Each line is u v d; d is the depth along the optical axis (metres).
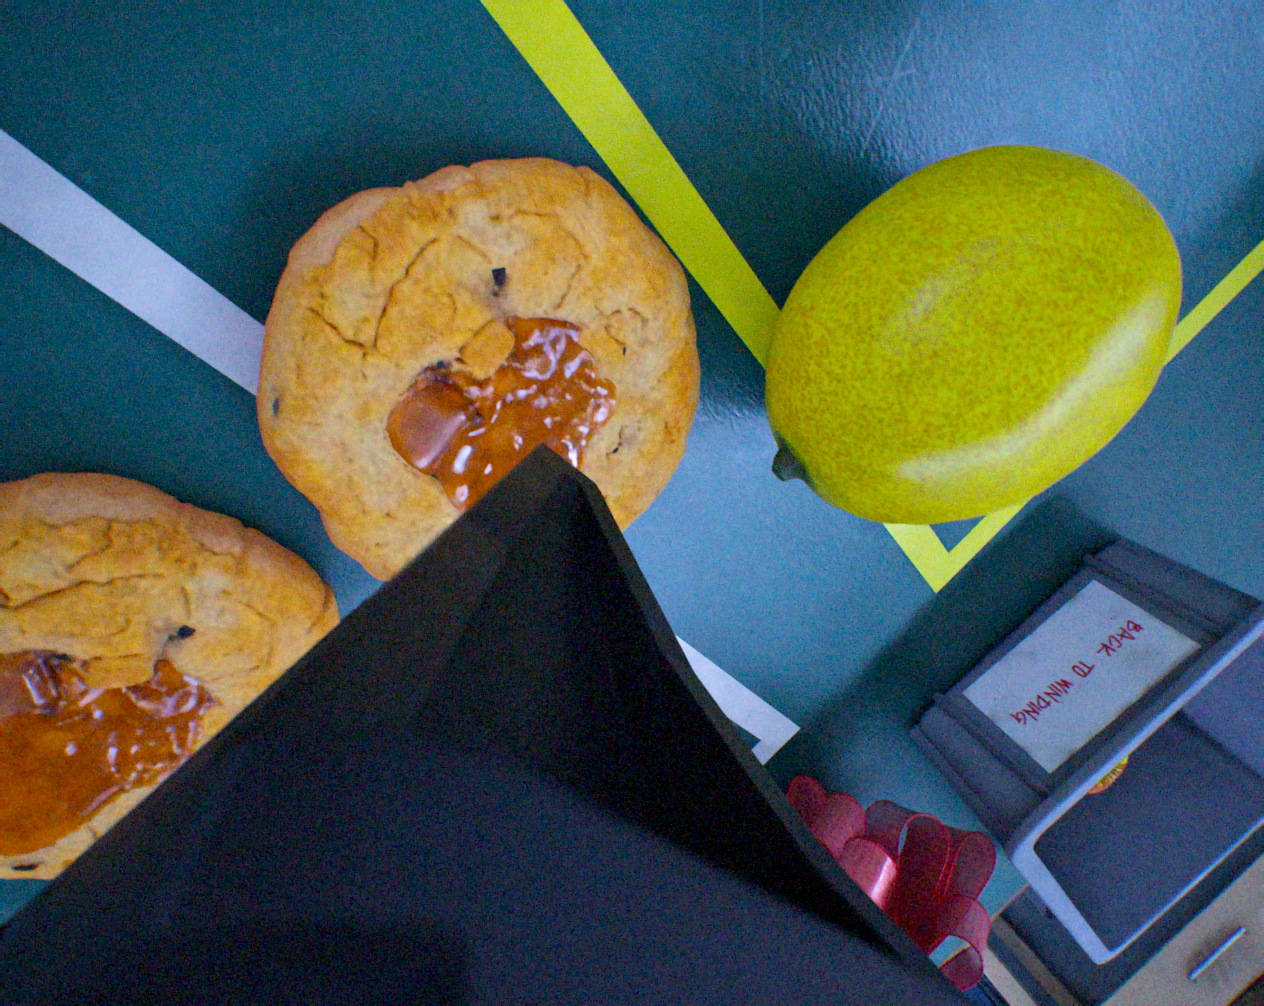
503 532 0.068
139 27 0.115
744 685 0.252
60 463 0.138
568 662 0.074
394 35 0.129
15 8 0.108
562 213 0.135
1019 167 0.142
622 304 0.147
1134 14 0.191
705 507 0.208
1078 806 0.416
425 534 0.153
